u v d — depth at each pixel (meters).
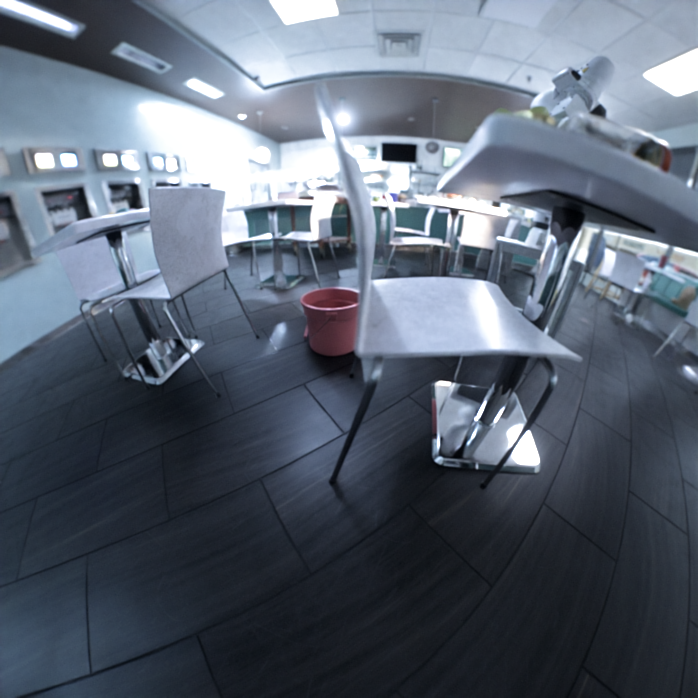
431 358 1.092
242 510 0.501
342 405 0.838
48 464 0.438
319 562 0.414
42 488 0.364
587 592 0.265
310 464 0.636
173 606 0.271
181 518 0.449
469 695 0.165
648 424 0.646
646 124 1.090
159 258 0.541
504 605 0.301
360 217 0.235
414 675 0.212
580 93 0.228
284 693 0.179
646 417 0.682
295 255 3.179
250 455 0.646
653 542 0.287
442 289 0.584
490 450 0.634
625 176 0.115
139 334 1.295
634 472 0.487
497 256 0.980
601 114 0.265
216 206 0.725
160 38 0.704
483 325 0.408
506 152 0.162
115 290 0.754
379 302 0.531
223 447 0.658
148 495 0.477
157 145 1.857
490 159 0.197
